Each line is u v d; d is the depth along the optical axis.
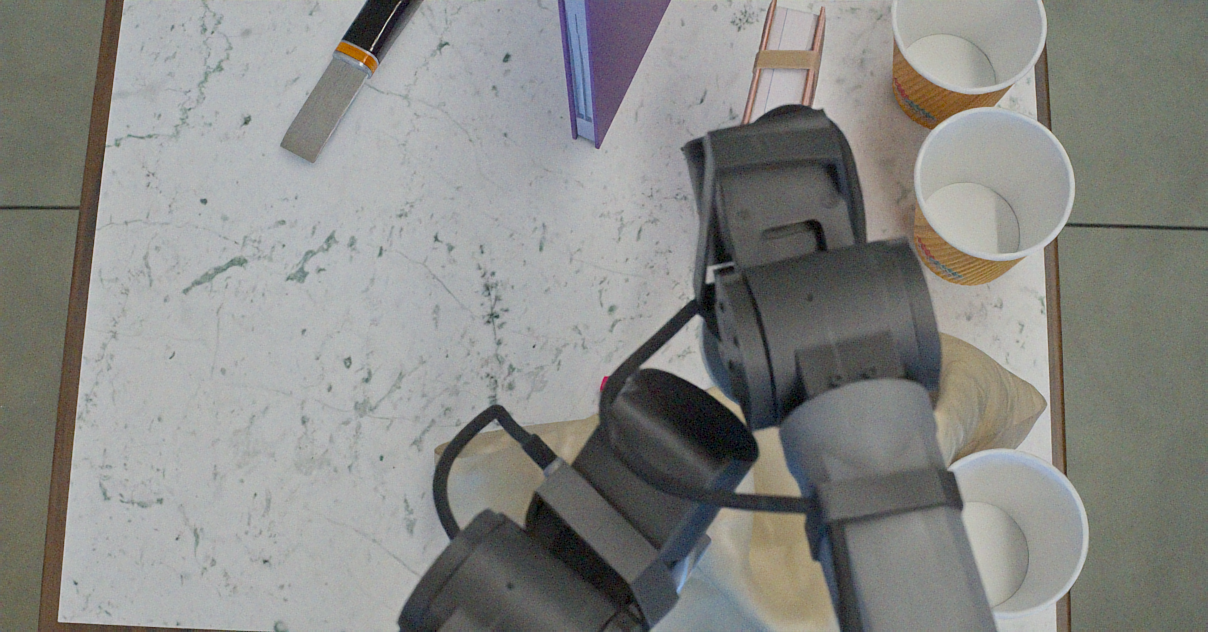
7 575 1.769
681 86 1.085
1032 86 1.080
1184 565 1.744
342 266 1.060
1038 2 0.993
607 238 1.060
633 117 1.081
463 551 0.627
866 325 0.614
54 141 1.894
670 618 0.941
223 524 1.020
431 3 1.104
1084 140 1.867
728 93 1.083
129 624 1.005
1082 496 1.766
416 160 1.076
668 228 1.061
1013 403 0.972
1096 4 1.909
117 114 1.090
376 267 1.059
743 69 1.087
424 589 0.623
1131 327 1.811
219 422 1.036
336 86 1.076
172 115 1.089
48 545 1.019
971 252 0.955
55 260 1.858
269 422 1.035
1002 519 1.004
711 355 0.761
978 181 1.055
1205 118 1.871
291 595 1.008
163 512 1.022
